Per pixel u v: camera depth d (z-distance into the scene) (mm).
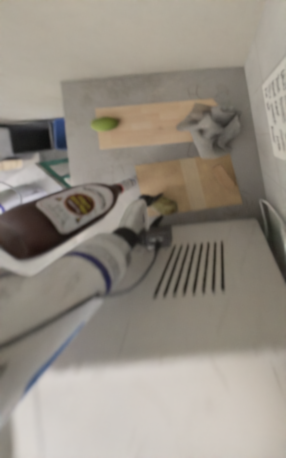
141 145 440
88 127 446
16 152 922
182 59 392
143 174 435
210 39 321
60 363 168
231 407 161
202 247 326
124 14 241
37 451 160
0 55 314
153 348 174
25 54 318
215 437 159
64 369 164
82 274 178
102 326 199
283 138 249
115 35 285
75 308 151
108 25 260
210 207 430
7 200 535
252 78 381
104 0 214
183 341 178
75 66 381
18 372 116
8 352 117
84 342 184
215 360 163
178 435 159
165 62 400
